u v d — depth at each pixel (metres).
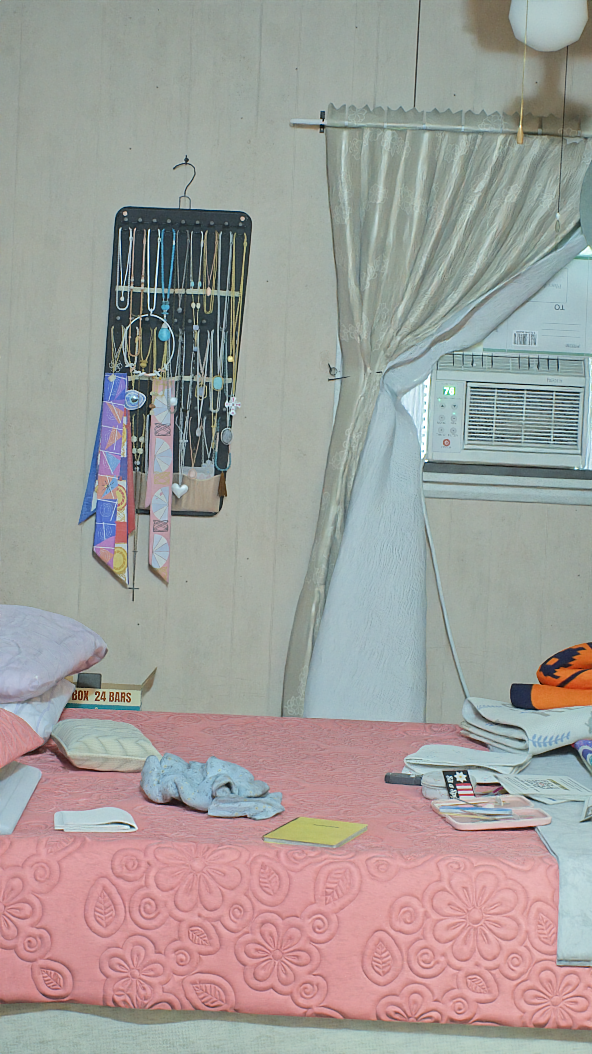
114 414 5.471
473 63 5.493
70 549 5.551
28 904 3.639
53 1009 3.686
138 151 5.489
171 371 5.505
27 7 5.460
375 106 5.495
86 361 5.521
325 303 5.525
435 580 5.577
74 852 3.663
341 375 5.521
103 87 5.477
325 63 5.485
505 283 5.417
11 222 5.494
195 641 5.574
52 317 5.512
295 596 5.572
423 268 5.422
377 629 5.388
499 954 3.661
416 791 4.353
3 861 3.651
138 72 5.476
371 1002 3.661
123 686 5.544
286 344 5.529
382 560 5.398
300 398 5.539
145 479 5.497
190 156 5.493
